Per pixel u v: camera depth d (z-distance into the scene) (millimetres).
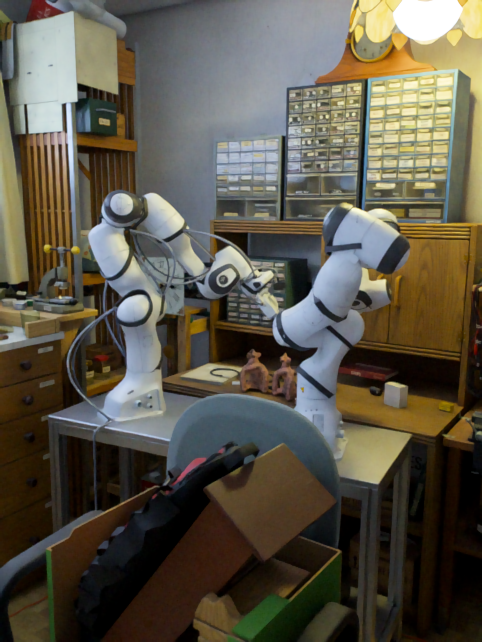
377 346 2299
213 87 2854
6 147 2533
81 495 2706
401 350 2244
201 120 2916
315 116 2416
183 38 2903
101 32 2450
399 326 2233
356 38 1965
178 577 1006
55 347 2172
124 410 1953
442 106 2150
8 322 2289
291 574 1070
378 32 2020
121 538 1000
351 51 2237
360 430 1888
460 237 2075
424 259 2150
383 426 1962
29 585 2263
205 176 2950
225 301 2737
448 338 2146
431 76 2099
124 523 1272
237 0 2724
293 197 2478
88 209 3089
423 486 1988
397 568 1916
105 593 1078
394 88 2221
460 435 1936
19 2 2652
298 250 2741
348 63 2249
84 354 2588
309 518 977
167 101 3005
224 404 1274
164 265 2541
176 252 2063
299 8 2576
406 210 2360
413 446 2270
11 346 2013
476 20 1940
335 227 1483
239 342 2871
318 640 934
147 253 3217
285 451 1073
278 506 962
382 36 2029
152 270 2580
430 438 1889
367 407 2130
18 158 2725
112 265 1939
